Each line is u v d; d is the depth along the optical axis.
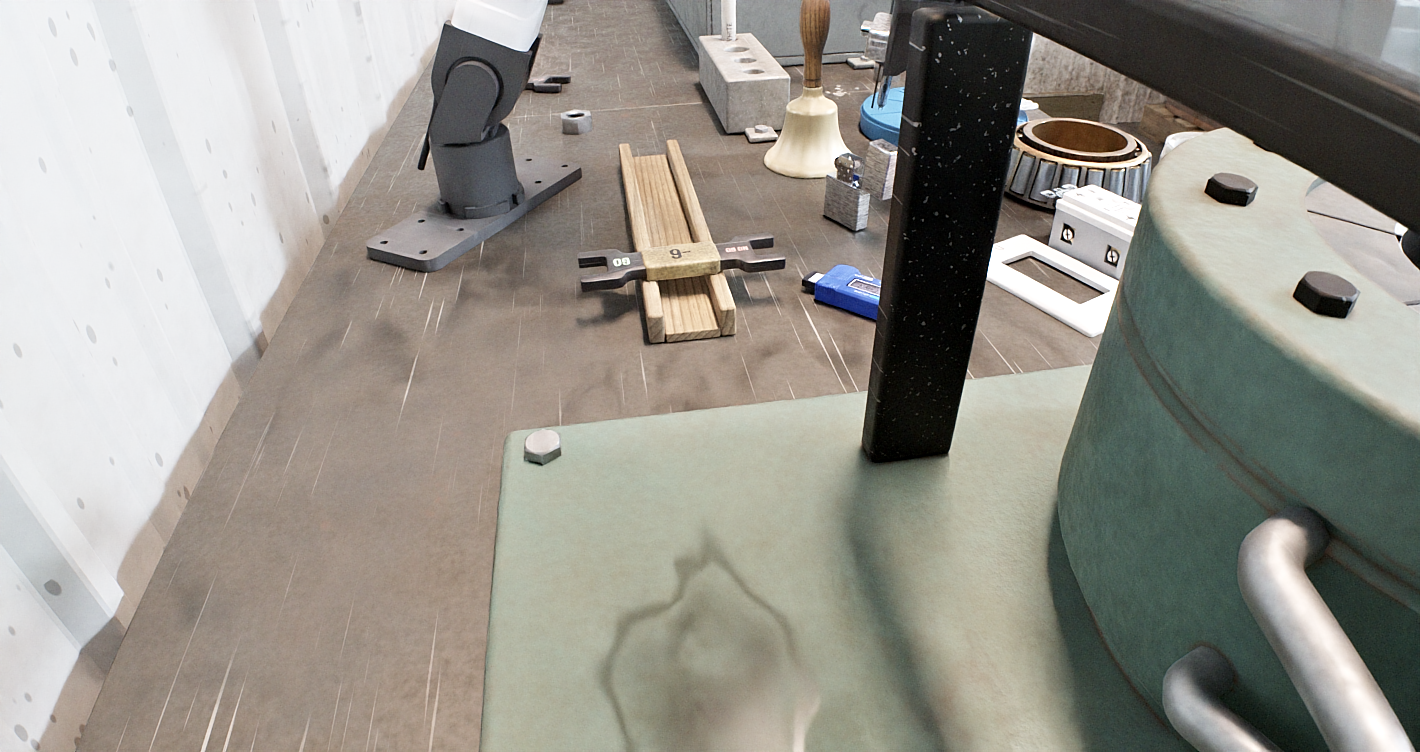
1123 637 0.231
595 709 0.250
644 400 0.425
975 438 0.353
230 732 0.268
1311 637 0.138
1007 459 0.341
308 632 0.306
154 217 0.428
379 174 0.718
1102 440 0.244
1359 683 0.128
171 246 0.444
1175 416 0.201
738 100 0.751
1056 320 0.477
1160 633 0.214
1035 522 0.310
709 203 0.638
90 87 0.371
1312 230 0.205
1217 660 0.193
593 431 0.365
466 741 0.267
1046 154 0.593
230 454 0.397
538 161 0.701
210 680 0.286
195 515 0.360
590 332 0.483
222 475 0.384
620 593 0.288
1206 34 0.133
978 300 0.297
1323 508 0.159
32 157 0.324
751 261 0.490
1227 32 0.129
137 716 0.271
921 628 0.271
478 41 0.528
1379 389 0.146
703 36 0.890
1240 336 0.174
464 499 0.367
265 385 0.447
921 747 0.235
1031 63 3.085
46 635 0.300
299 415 0.423
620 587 0.291
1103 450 0.243
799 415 0.370
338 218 0.640
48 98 0.331
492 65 0.538
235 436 0.409
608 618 0.279
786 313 0.494
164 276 0.434
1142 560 0.219
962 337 0.306
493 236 0.600
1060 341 0.459
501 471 0.382
